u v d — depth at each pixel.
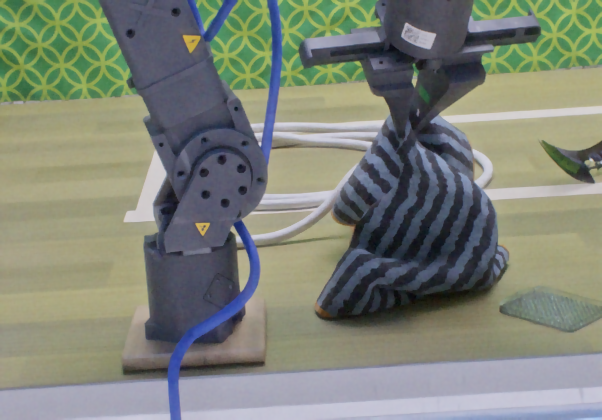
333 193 1.107
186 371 0.875
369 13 1.662
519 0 1.646
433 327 0.920
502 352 0.874
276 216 1.176
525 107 1.498
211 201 0.858
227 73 1.671
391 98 0.944
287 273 1.038
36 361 0.905
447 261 0.966
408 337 0.906
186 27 0.839
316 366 0.870
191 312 0.884
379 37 0.938
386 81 0.937
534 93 1.560
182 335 0.889
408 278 0.938
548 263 1.025
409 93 0.943
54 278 1.058
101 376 0.875
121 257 1.097
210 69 0.850
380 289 0.947
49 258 1.105
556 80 1.617
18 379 0.879
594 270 1.005
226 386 0.869
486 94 1.569
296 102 1.588
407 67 0.935
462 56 0.954
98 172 1.346
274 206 1.188
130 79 0.883
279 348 0.901
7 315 0.989
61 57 1.662
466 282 0.957
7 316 0.987
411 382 0.870
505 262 1.014
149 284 0.895
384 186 1.011
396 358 0.875
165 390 0.869
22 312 0.993
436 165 0.996
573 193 1.187
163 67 0.842
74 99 1.674
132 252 1.107
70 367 0.892
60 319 0.975
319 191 1.239
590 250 1.047
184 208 0.855
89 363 0.896
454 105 1.527
